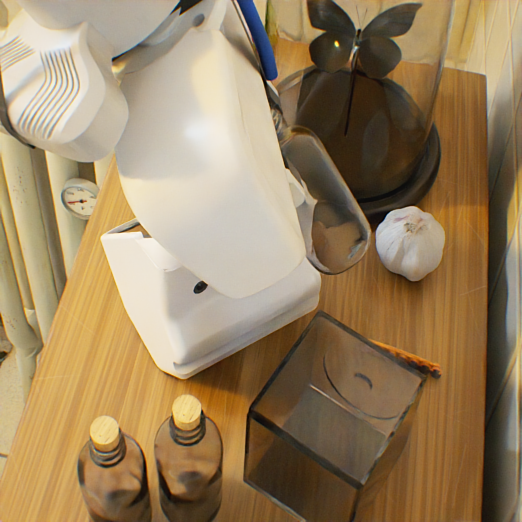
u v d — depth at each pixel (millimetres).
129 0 320
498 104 816
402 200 671
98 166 1049
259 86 403
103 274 637
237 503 539
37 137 323
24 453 551
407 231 619
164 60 346
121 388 583
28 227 1152
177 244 336
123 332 609
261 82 409
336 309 629
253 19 403
